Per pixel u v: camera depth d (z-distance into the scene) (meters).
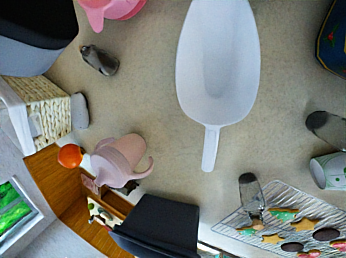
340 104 0.133
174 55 0.184
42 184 0.963
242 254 0.354
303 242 0.253
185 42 0.130
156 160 0.274
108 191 1.769
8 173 0.639
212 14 0.123
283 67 0.144
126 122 0.259
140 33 0.183
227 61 0.160
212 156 0.178
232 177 0.236
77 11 0.194
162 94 0.214
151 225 0.239
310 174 0.184
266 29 0.133
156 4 0.158
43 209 1.093
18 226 0.908
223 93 0.182
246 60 0.127
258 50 0.105
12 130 0.237
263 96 0.168
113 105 0.254
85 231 1.428
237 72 0.149
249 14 0.098
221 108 0.171
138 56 0.199
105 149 0.178
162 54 0.188
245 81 0.137
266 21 0.130
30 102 0.192
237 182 0.237
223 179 0.243
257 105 0.175
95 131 0.305
